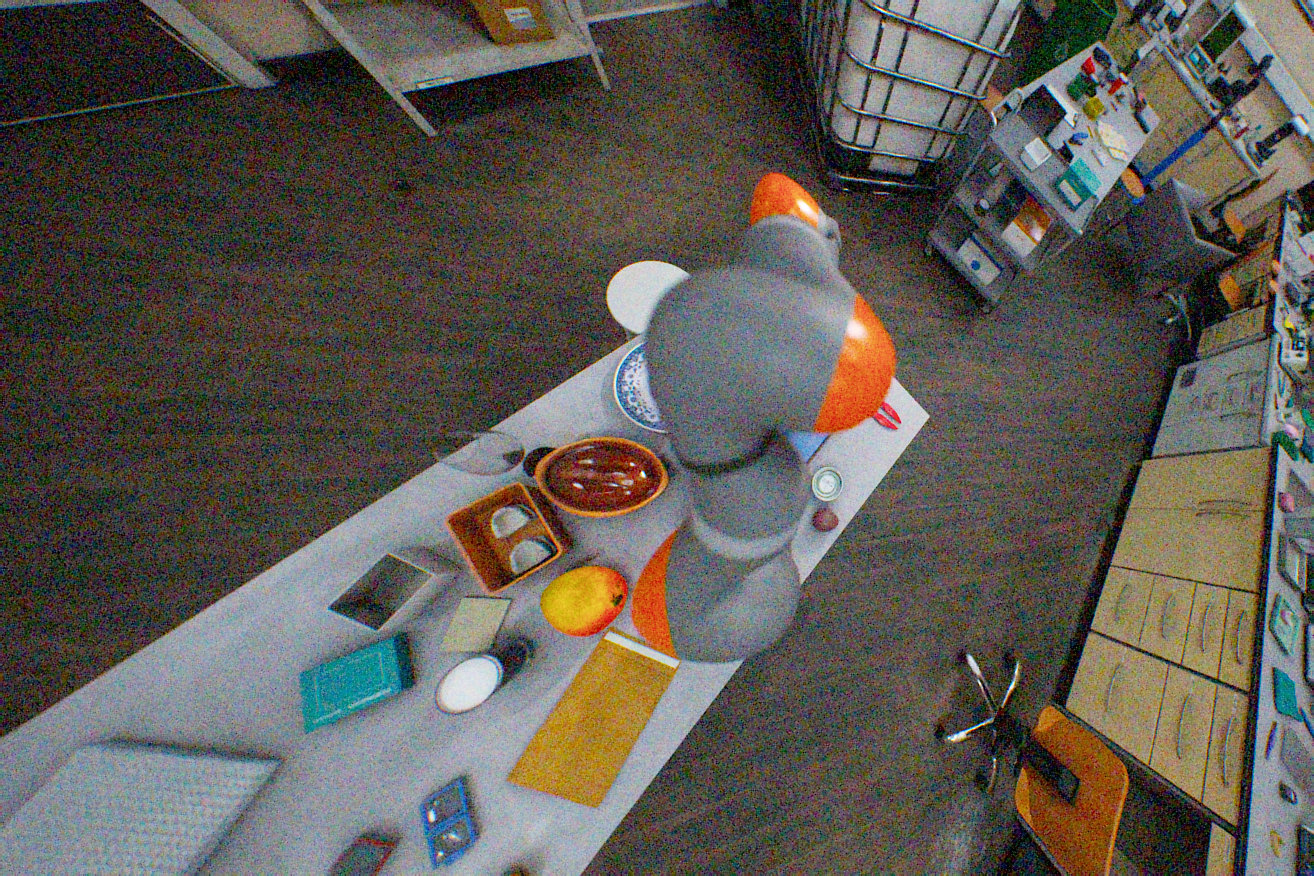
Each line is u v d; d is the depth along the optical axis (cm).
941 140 219.5
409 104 138.9
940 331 235.1
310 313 122.0
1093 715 173.4
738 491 30.4
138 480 100.0
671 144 193.4
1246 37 337.9
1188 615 172.7
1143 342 332.7
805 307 25.0
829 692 153.8
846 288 34.6
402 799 55.2
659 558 40.6
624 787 65.0
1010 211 220.3
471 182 151.3
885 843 147.3
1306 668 151.0
